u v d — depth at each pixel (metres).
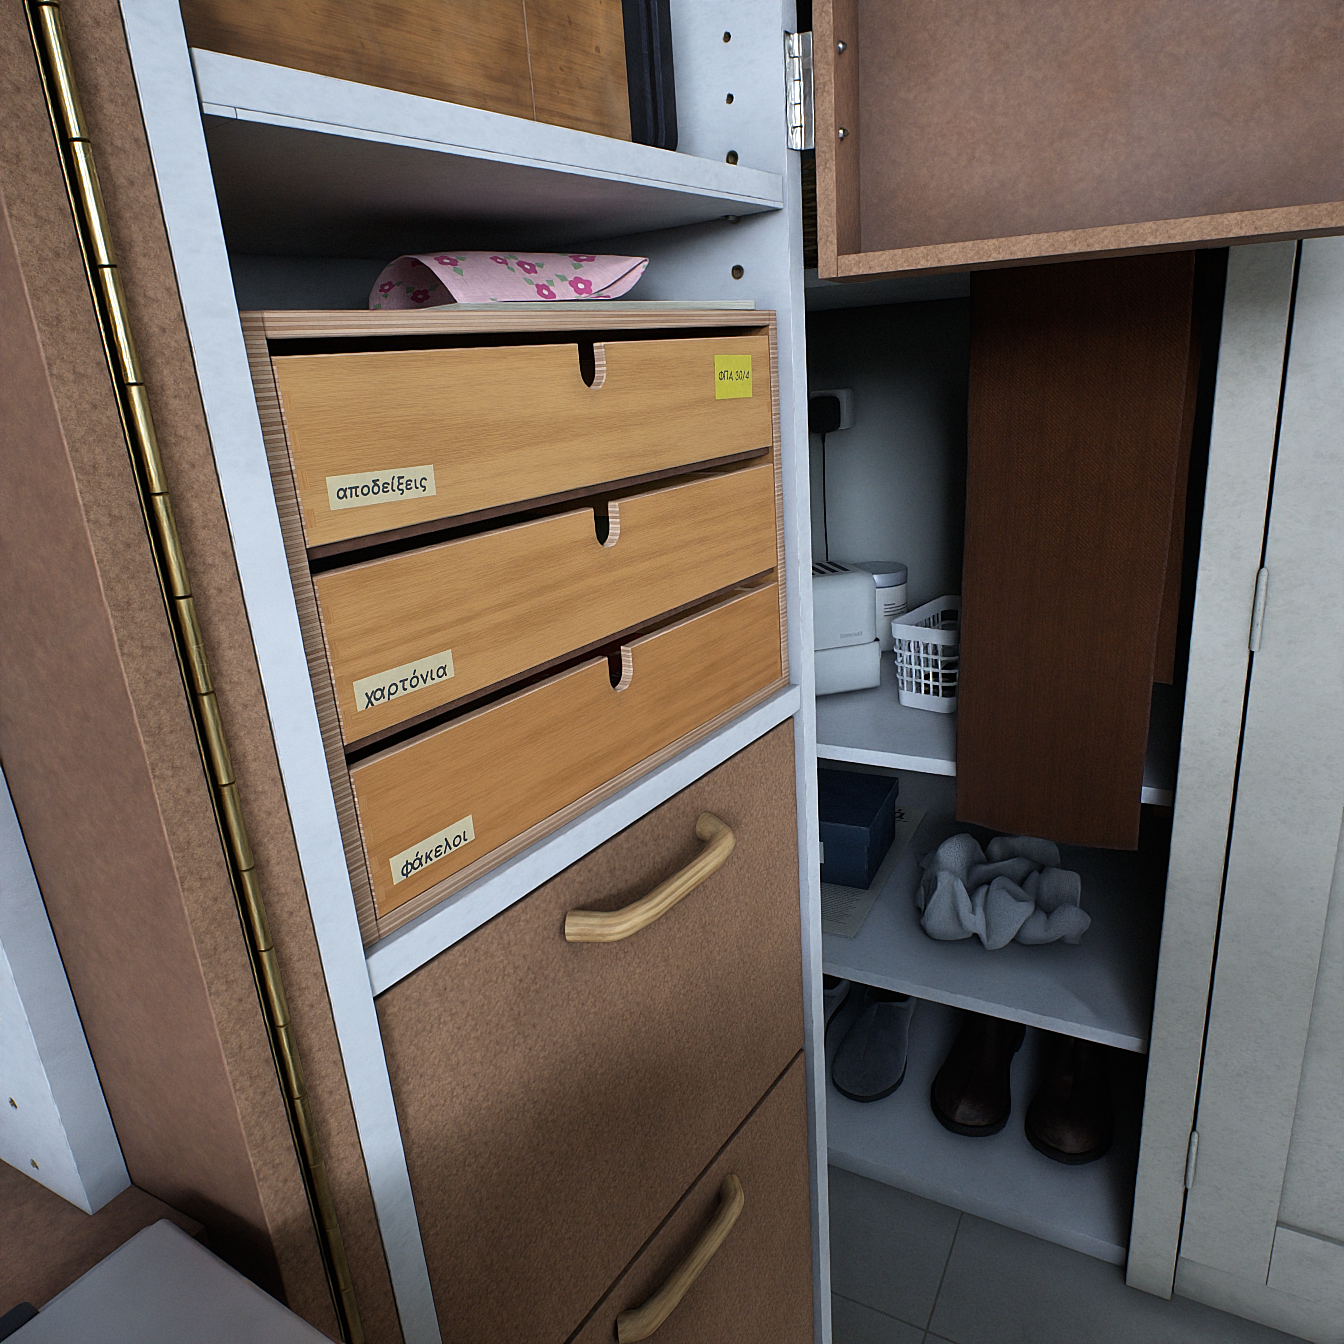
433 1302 0.431
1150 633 0.914
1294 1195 1.003
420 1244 0.420
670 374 0.505
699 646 0.559
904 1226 1.224
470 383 0.395
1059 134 0.569
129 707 0.289
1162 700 1.236
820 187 0.566
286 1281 0.360
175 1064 0.347
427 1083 0.420
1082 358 0.866
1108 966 1.184
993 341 0.900
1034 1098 1.331
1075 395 0.878
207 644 0.308
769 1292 0.750
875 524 1.675
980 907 1.225
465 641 0.410
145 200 0.276
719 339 0.538
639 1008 0.550
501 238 0.603
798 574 0.632
